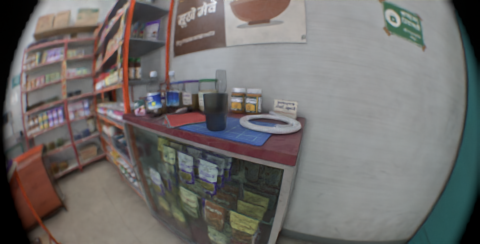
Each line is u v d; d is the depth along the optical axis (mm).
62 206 540
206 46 827
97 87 1294
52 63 604
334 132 649
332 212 744
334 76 583
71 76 1038
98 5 1037
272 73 713
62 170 927
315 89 641
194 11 792
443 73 211
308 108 680
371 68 484
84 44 1126
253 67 747
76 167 1177
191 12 804
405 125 448
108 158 1611
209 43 813
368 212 627
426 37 227
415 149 426
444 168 275
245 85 794
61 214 482
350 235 711
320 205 772
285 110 665
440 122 292
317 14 523
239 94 707
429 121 348
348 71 545
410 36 300
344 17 467
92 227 634
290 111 652
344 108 599
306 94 667
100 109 1326
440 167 303
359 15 425
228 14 707
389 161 527
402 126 459
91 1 850
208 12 754
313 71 622
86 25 922
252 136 411
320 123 671
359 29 453
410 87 390
